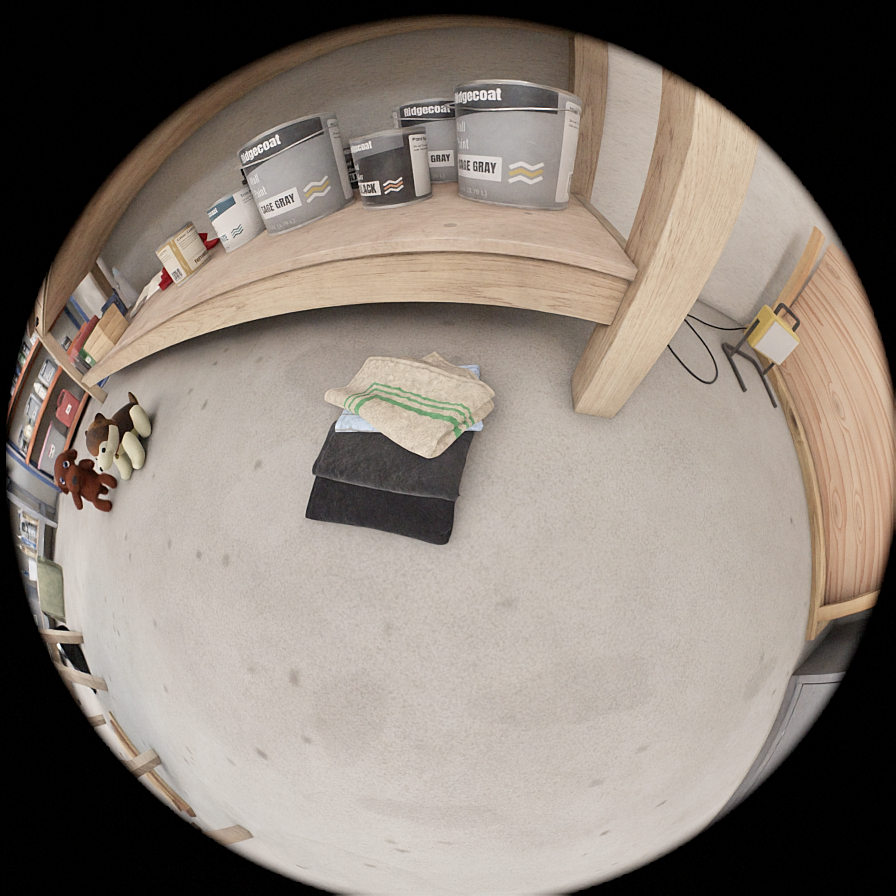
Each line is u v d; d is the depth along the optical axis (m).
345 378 0.447
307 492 0.367
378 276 0.253
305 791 0.157
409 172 0.216
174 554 0.324
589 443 0.378
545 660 0.267
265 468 0.386
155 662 0.218
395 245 0.209
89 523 0.339
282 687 0.250
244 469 0.387
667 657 0.241
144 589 0.286
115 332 0.290
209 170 0.242
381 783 0.187
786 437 0.361
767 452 0.350
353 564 0.326
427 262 0.233
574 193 0.373
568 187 0.220
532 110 0.107
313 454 0.391
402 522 0.323
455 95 0.112
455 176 0.322
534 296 0.254
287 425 0.416
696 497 0.332
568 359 0.445
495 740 0.222
